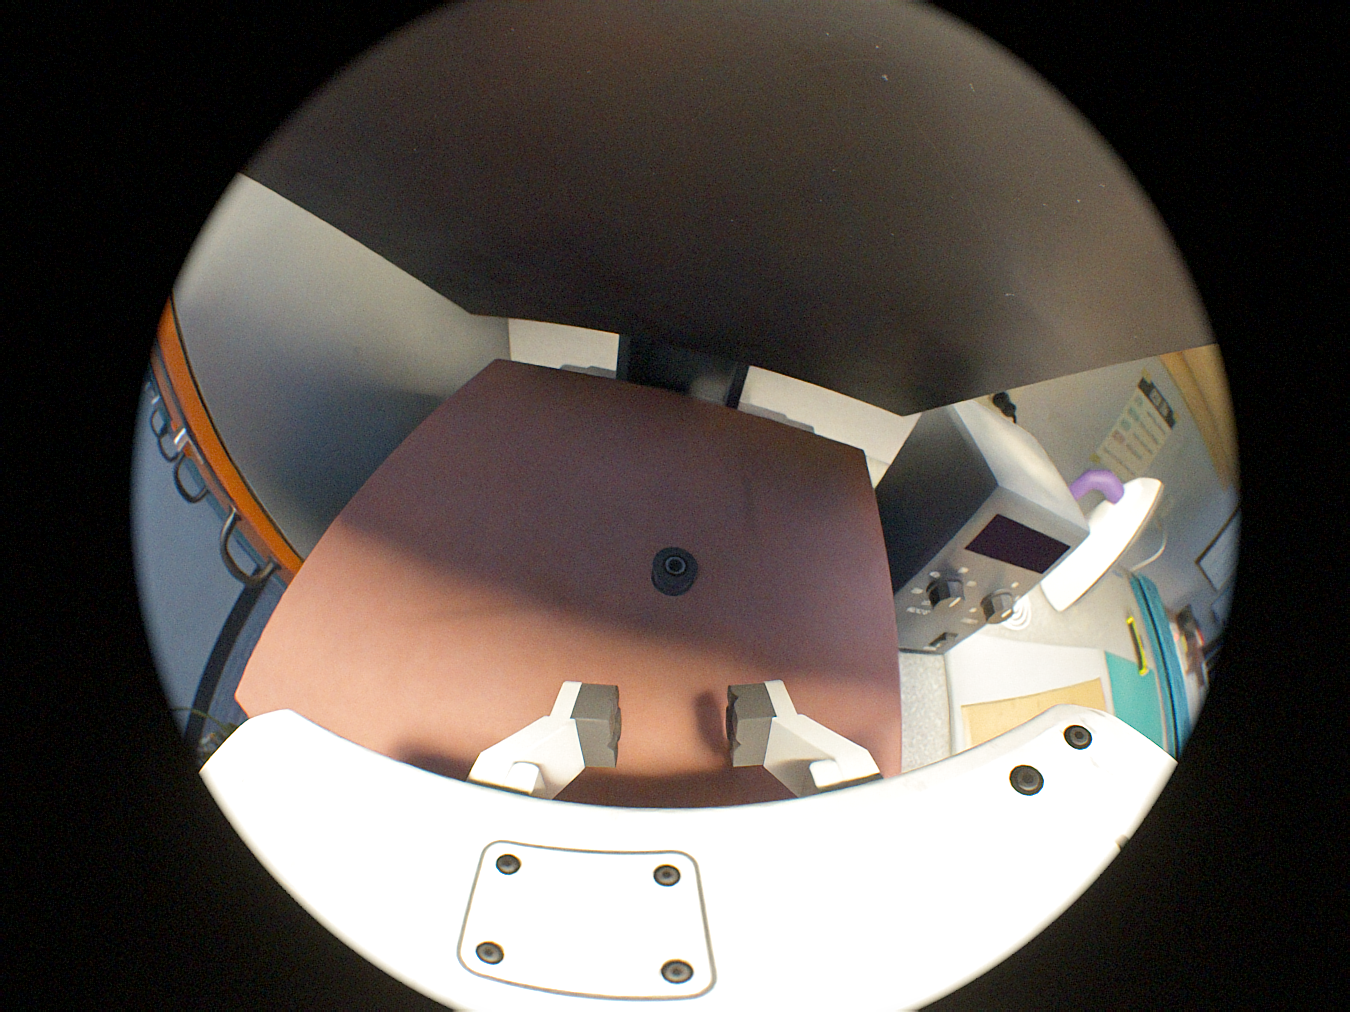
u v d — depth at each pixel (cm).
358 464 28.7
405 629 15.3
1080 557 34.4
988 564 20.7
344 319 21.2
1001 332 10.3
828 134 5.5
